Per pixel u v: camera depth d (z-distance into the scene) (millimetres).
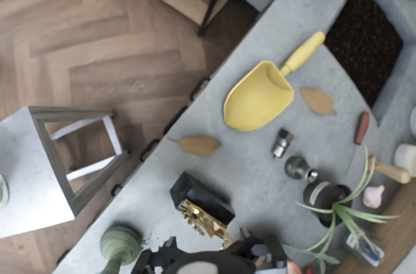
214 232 299
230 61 345
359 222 365
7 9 1217
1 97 1380
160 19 1121
